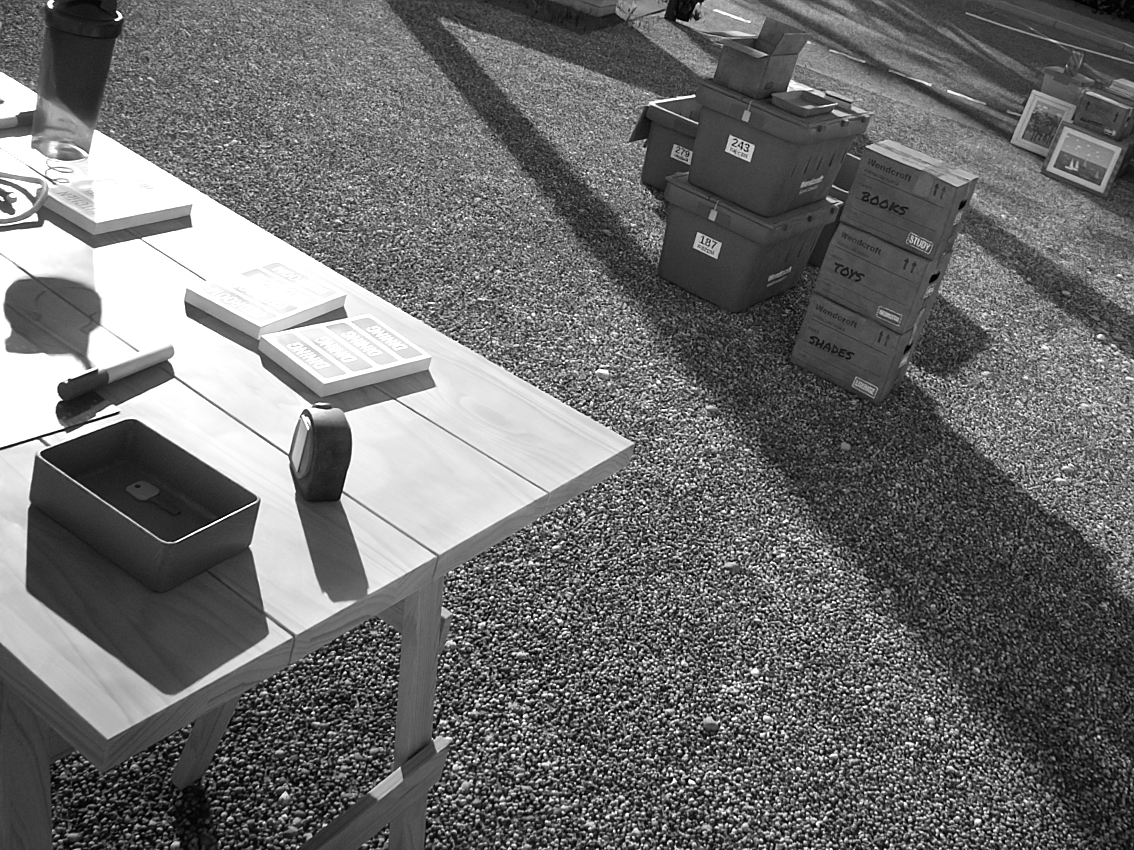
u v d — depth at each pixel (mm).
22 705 896
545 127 5265
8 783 893
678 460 2905
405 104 4939
